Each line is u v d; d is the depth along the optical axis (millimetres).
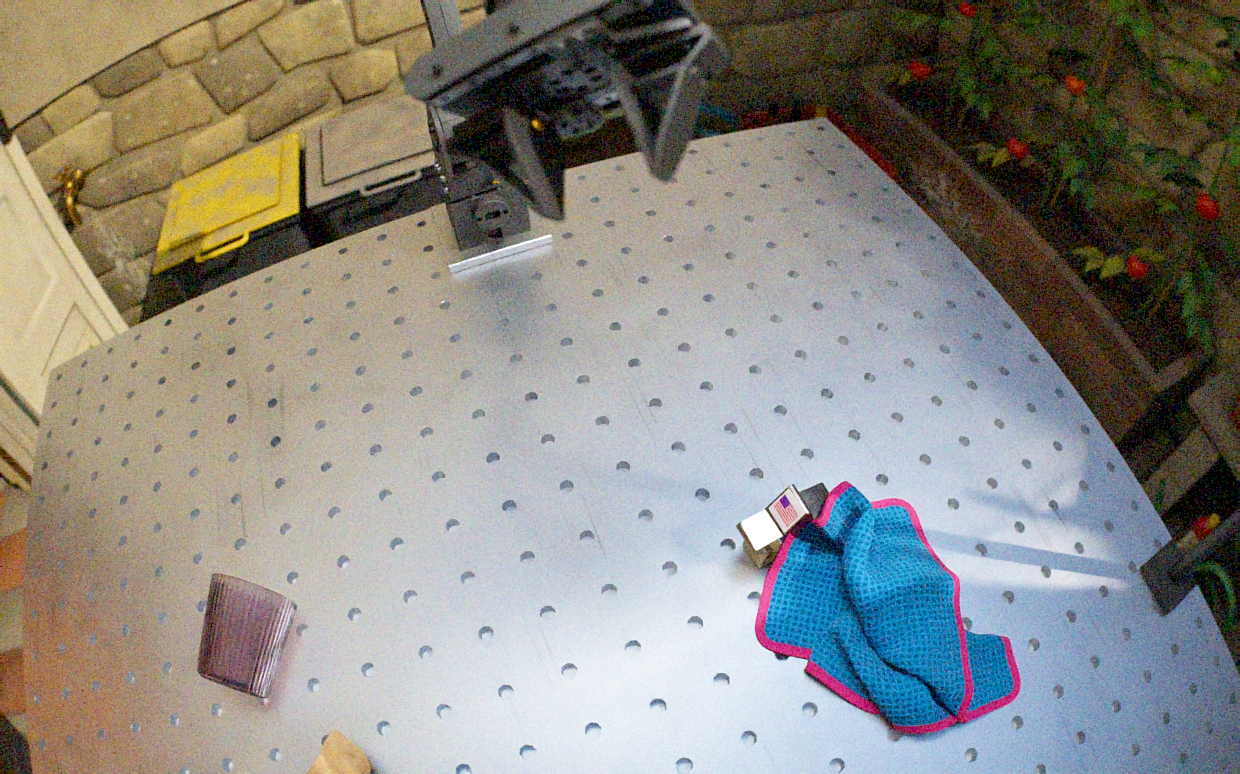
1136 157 1355
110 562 554
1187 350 1341
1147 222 1405
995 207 1572
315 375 679
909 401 636
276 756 470
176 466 619
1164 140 1230
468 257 749
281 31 1269
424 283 746
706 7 1636
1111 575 516
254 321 730
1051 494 570
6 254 1039
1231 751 386
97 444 647
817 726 472
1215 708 418
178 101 1271
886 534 549
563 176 293
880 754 454
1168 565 501
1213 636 461
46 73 992
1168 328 1379
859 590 487
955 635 475
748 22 1724
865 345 677
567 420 636
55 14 895
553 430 631
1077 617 498
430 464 614
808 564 537
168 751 451
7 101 968
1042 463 589
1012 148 1474
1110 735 430
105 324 1476
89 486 606
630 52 245
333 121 1439
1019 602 513
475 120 277
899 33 1880
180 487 605
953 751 448
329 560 561
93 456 629
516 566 557
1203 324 1125
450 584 549
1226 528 411
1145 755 411
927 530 559
